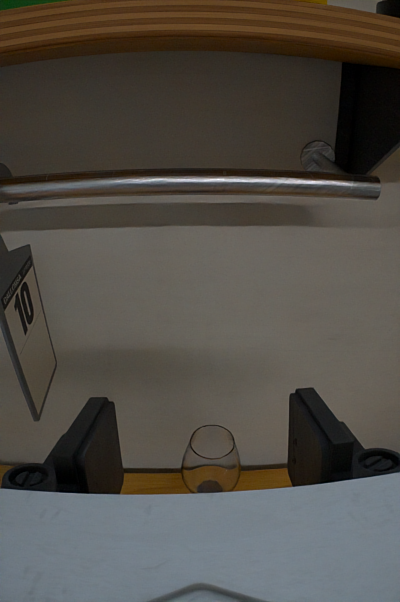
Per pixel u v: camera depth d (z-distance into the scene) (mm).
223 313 372
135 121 279
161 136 286
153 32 124
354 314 379
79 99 267
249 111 278
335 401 444
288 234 332
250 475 469
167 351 392
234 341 389
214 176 223
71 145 285
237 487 454
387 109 222
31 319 284
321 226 330
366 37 125
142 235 328
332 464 86
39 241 325
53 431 453
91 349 388
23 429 451
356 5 233
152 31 124
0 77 251
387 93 219
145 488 450
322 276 355
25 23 118
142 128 282
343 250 342
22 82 255
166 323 375
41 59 223
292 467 119
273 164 301
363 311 378
